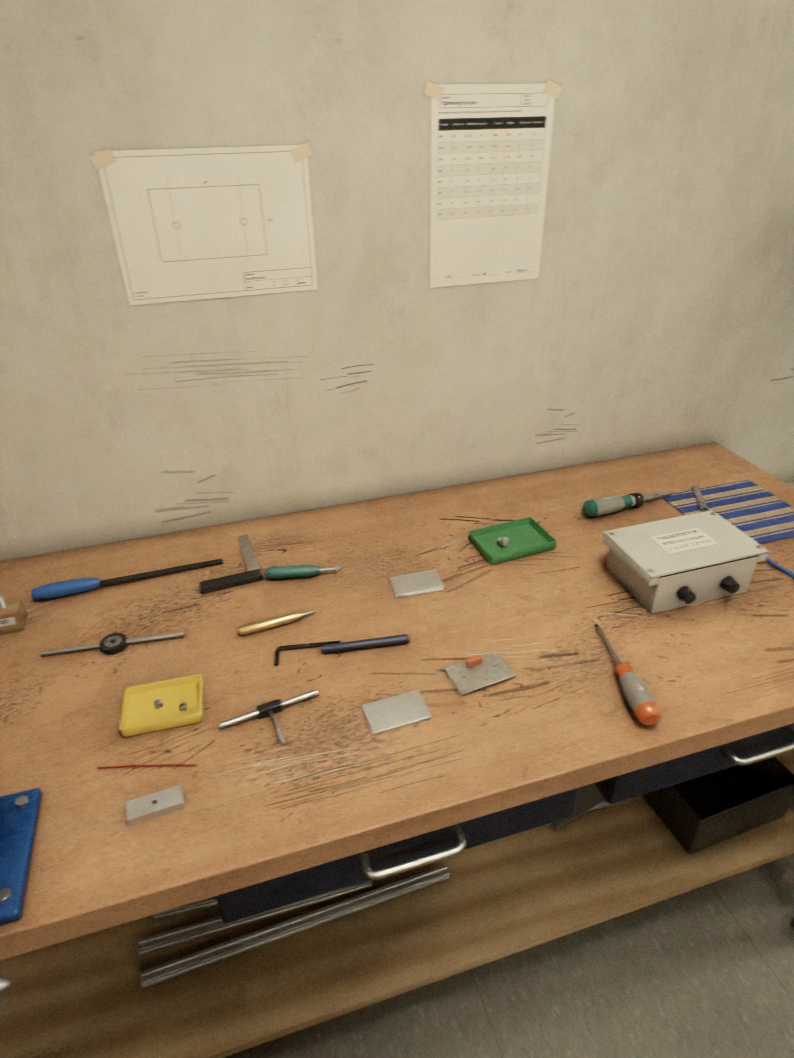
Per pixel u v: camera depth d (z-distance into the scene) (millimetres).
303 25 924
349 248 1091
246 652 971
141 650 978
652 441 1491
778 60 1144
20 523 1158
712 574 1024
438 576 1110
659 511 1286
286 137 985
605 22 1035
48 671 944
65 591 1077
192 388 1129
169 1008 1178
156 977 1202
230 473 1228
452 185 1088
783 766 1446
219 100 938
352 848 739
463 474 1383
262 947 1261
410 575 1113
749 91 1157
